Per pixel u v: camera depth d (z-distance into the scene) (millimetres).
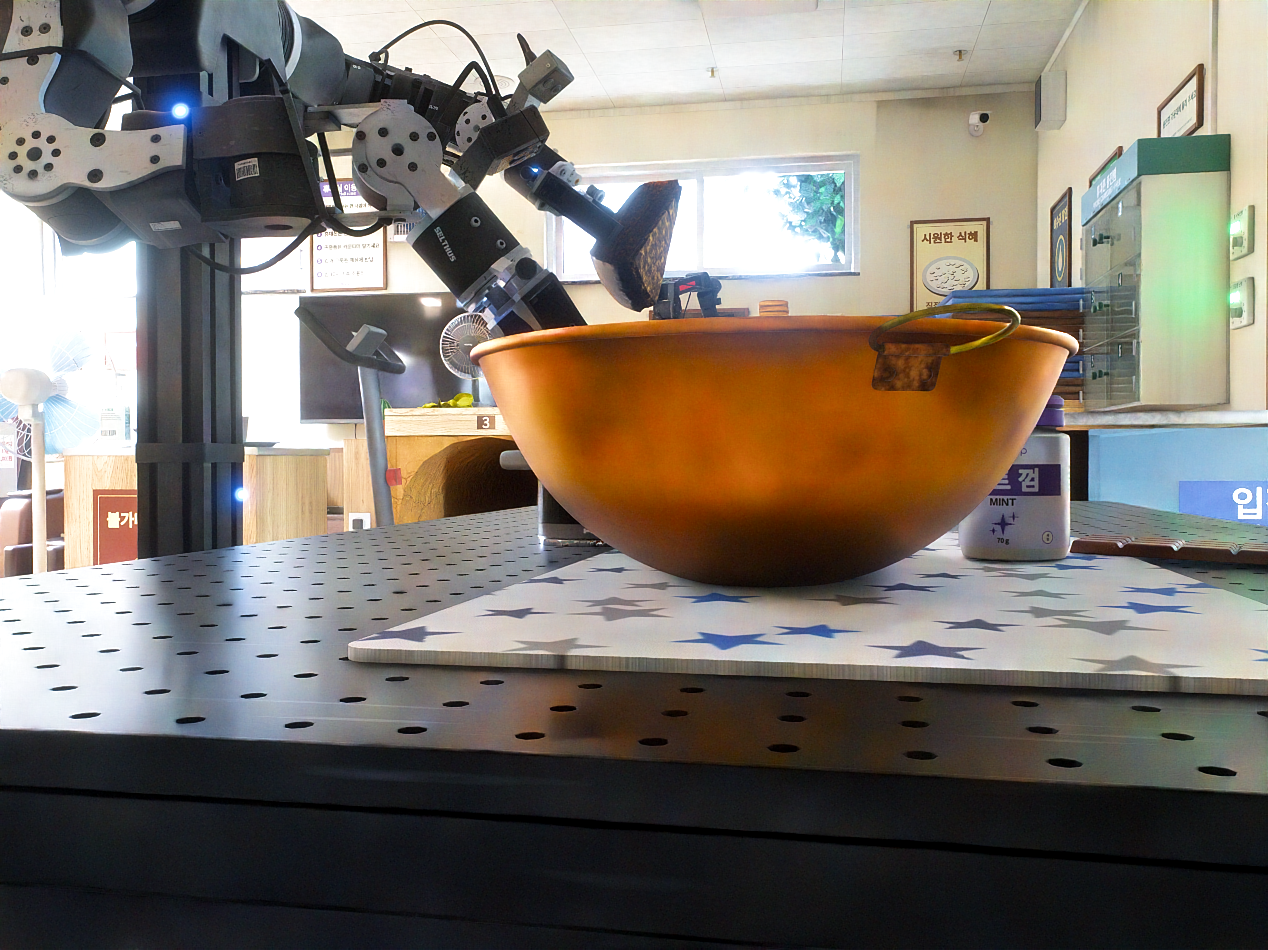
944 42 5068
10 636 358
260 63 987
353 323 6132
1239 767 201
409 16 4751
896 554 433
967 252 5653
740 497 389
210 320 923
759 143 5838
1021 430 418
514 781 210
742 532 401
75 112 746
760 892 202
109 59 753
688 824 204
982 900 194
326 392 6162
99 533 2778
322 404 6167
